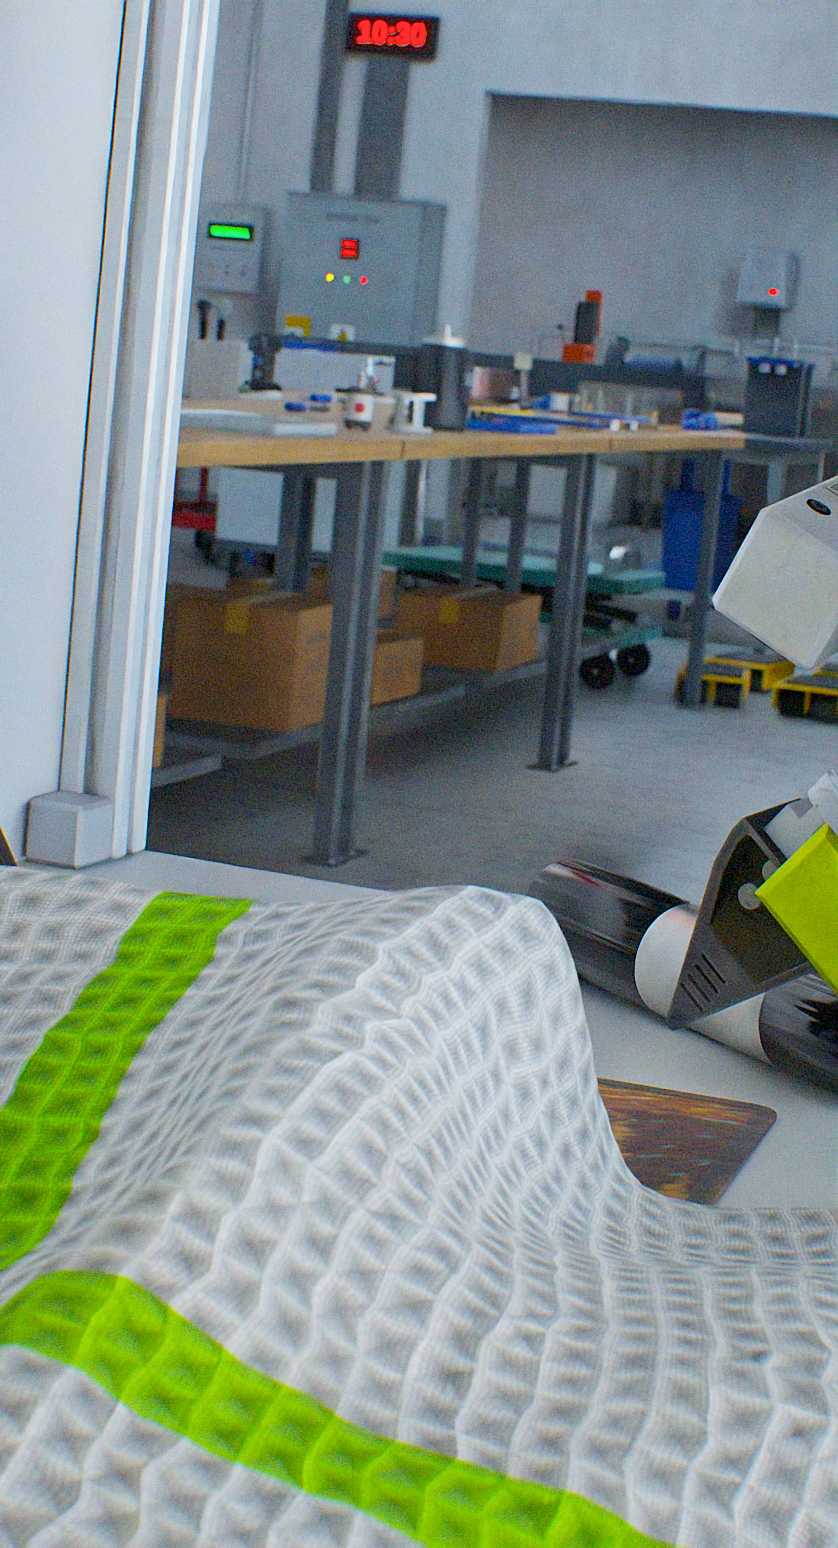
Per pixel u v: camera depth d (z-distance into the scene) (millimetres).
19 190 677
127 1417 285
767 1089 567
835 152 15970
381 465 5226
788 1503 312
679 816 6157
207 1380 296
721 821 6144
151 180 717
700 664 8070
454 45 12899
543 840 5694
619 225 16419
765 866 541
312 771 6286
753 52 12452
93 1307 297
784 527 521
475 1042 402
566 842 5696
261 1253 316
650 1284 363
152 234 718
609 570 8425
